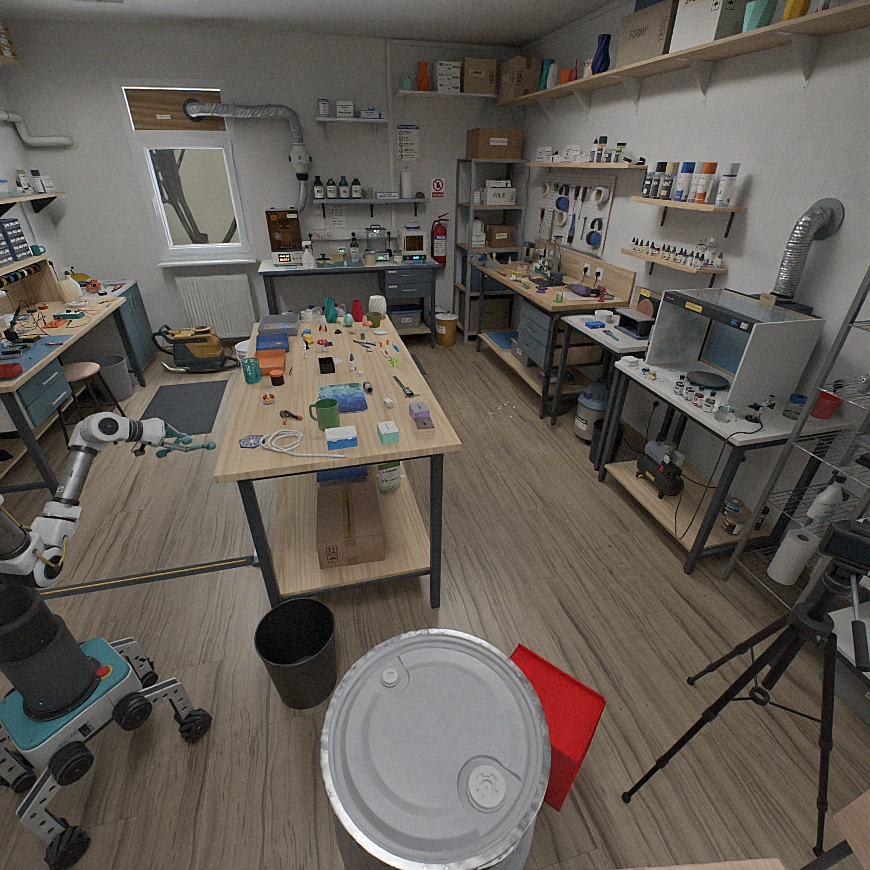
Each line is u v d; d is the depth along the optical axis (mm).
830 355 1604
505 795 821
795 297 2103
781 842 1333
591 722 1336
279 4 3120
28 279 3454
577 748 1275
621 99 3052
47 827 1227
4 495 2709
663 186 2565
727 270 2432
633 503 2705
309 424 1669
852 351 1899
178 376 4243
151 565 2253
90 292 3787
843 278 1896
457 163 4568
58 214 4002
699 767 1508
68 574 2195
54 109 3650
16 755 1433
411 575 1967
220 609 2036
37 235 3768
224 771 1488
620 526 2531
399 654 1071
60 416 3047
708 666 1596
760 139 2164
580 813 1399
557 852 1317
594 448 3005
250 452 1505
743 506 2334
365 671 1032
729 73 2270
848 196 1837
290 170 4282
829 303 1963
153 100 3796
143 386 4032
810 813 1394
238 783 1460
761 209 2207
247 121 4014
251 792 1439
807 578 2198
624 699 1706
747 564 2293
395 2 3077
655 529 2512
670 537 2458
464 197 4788
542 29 3654
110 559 2283
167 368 4267
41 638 1165
